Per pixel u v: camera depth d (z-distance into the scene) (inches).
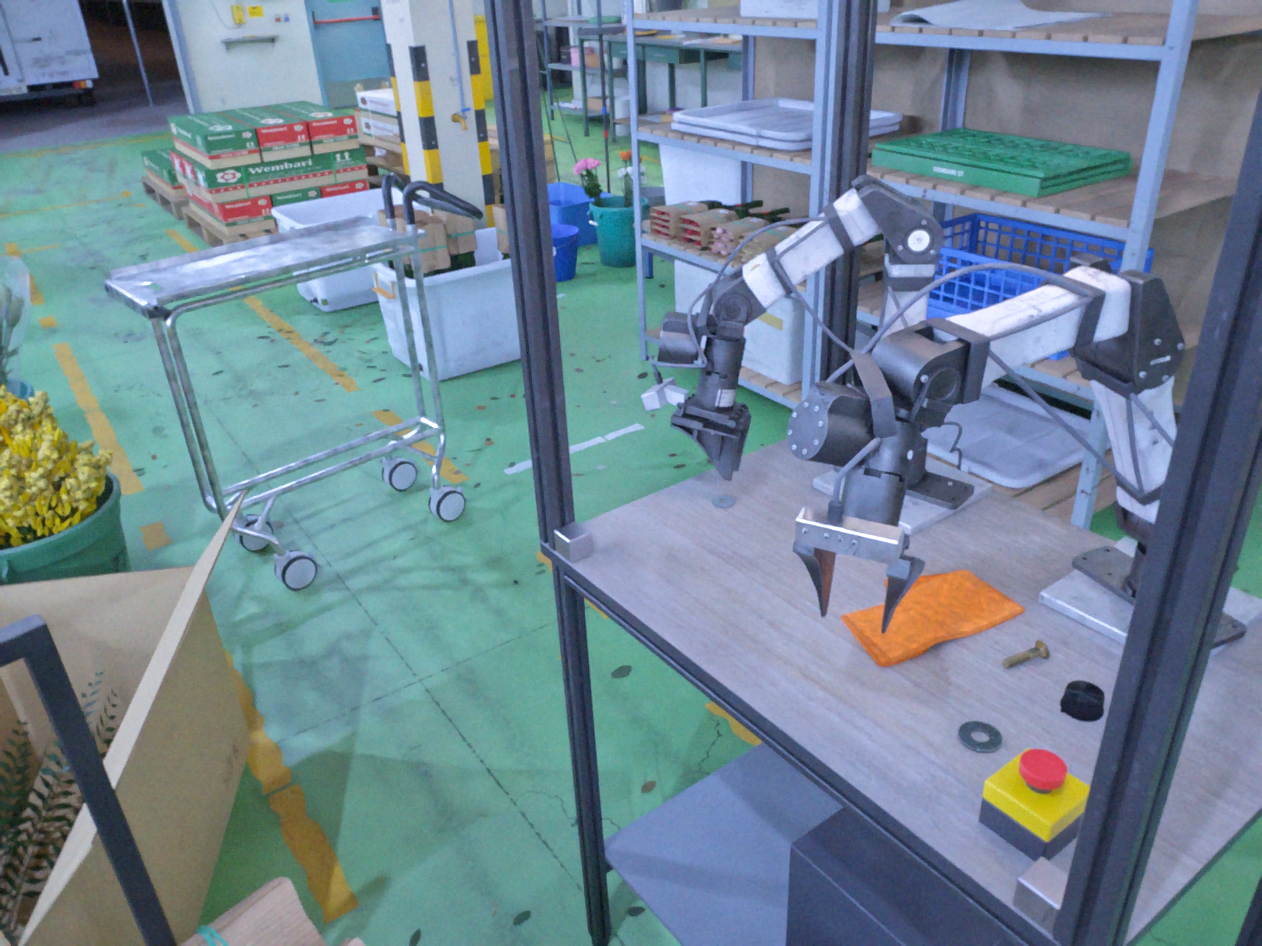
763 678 44.14
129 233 267.99
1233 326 21.76
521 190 44.89
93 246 257.28
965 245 127.05
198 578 72.97
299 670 100.07
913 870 54.01
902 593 35.92
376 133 324.29
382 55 470.23
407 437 128.43
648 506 58.02
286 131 235.86
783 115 145.49
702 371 55.05
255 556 119.62
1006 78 123.19
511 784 85.09
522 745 89.18
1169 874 34.15
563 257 208.00
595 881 67.27
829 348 63.32
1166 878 34.02
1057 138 120.00
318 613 108.61
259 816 83.25
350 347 181.88
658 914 62.78
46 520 88.00
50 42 474.83
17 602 81.28
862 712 41.93
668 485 130.30
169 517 129.07
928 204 138.97
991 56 123.98
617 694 94.61
